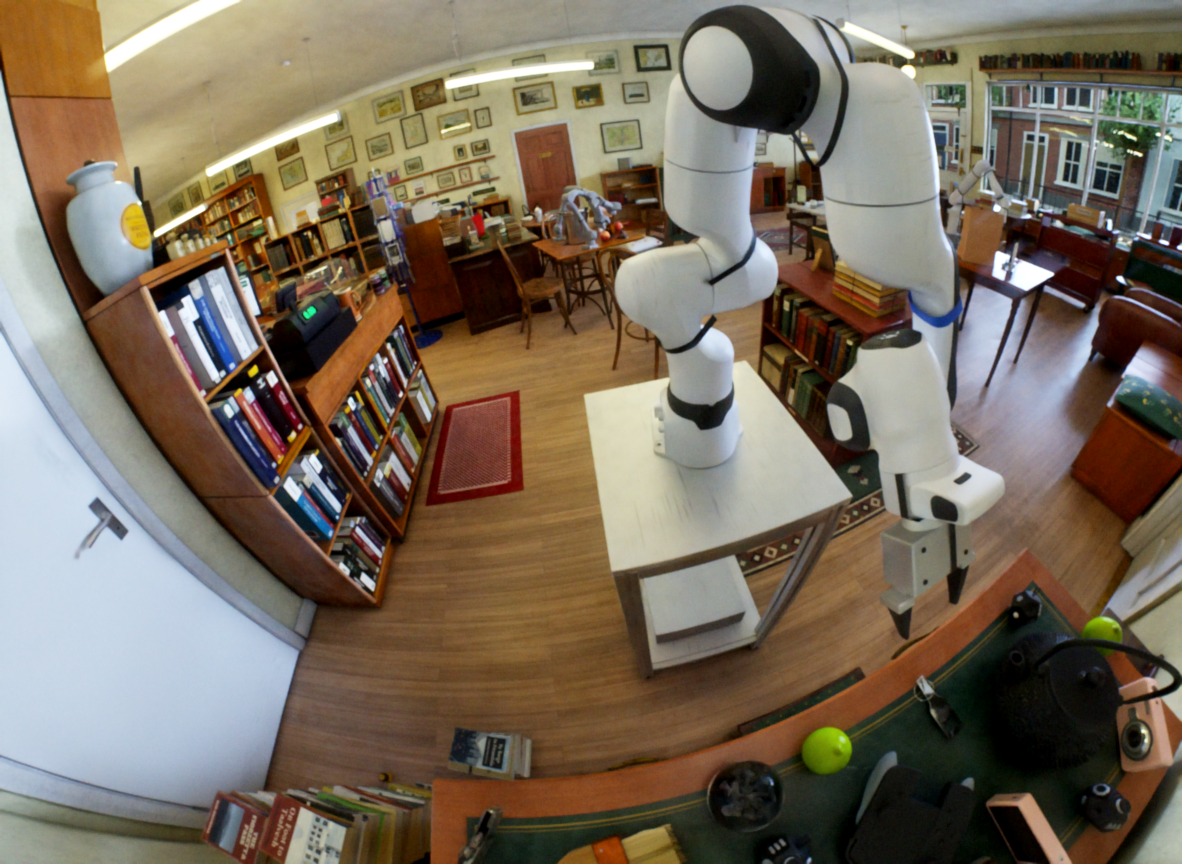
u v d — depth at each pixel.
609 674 0.938
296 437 1.052
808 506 0.508
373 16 2.630
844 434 0.350
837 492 0.513
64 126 0.318
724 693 0.807
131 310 0.501
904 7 2.894
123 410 0.565
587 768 0.647
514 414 2.345
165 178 3.707
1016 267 1.479
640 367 2.624
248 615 0.782
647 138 6.068
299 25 2.150
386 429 1.645
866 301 1.295
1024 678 0.128
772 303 1.970
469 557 1.438
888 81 0.179
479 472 1.915
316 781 0.484
